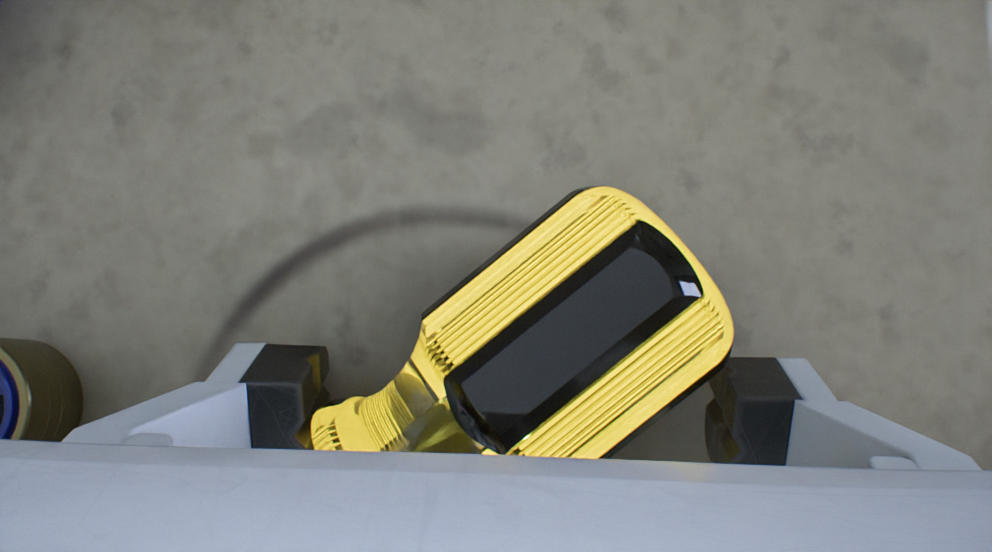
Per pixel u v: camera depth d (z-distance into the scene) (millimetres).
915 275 149
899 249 150
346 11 162
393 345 154
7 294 160
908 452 107
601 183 155
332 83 161
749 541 78
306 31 162
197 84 163
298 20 163
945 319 148
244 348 138
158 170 161
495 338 119
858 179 152
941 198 151
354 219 157
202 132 161
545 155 156
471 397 117
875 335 149
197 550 77
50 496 84
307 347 139
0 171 163
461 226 156
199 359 156
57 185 162
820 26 156
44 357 150
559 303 116
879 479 89
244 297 157
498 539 78
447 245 156
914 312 149
